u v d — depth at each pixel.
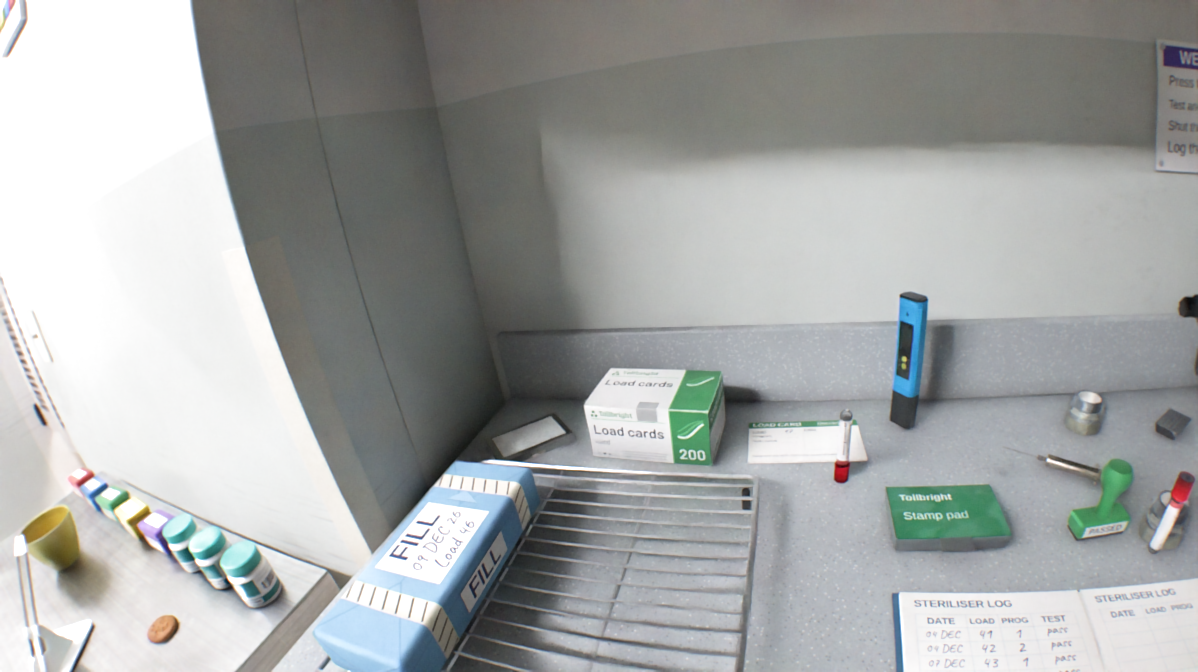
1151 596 0.239
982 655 0.261
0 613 0.385
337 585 0.569
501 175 0.640
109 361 0.583
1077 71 0.387
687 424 0.524
